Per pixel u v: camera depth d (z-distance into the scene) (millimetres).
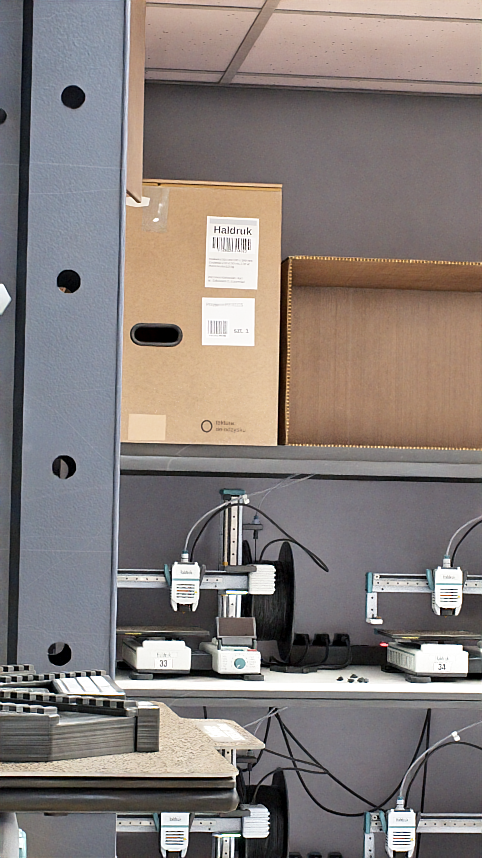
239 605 4366
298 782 4861
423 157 4948
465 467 4189
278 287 4153
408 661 4281
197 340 4128
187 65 4697
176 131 4880
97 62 889
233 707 4849
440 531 4922
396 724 4893
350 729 4880
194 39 4440
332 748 4873
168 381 4118
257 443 4137
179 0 4108
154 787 475
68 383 883
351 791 4758
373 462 4169
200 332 4129
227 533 4365
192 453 4125
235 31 4358
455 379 4732
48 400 881
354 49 4503
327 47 4489
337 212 4919
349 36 4383
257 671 4178
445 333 4733
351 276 4492
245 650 4213
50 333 883
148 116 4874
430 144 4951
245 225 4147
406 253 4935
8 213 889
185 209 4134
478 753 4914
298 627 4873
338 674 4386
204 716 4725
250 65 4682
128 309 4112
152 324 4115
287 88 4905
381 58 4585
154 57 4623
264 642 4863
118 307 886
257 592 4317
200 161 4884
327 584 4885
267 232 4153
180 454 4122
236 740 547
